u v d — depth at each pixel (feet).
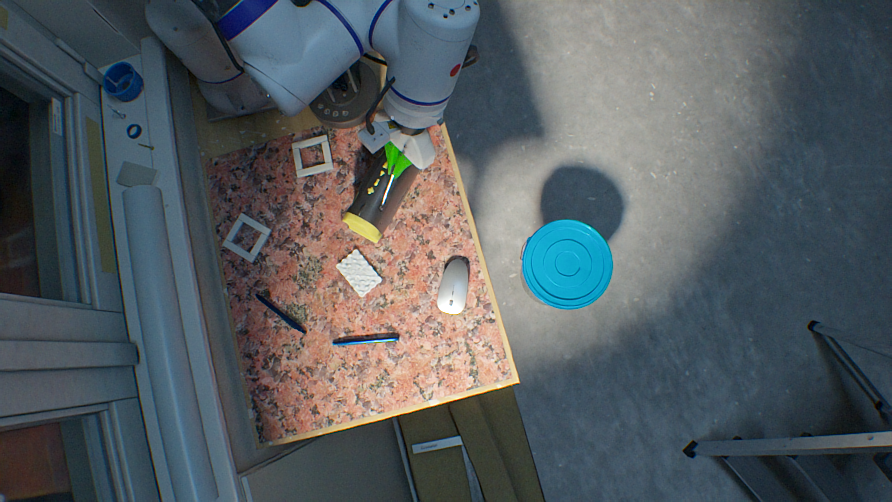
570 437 5.494
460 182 3.432
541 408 5.559
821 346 5.535
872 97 6.029
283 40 1.949
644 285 5.741
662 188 5.922
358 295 3.325
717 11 6.300
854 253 5.699
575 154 6.031
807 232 5.766
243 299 3.349
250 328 3.315
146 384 2.688
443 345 3.251
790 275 5.689
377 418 3.194
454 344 3.250
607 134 6.059
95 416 2.318
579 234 4.917
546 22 6.344
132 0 3.058
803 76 6.107
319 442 3.798
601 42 6.270
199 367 2.694
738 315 5.639
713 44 6.219
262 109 3.544
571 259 4.879
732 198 5.871
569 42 6.284
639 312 5.692
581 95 6.156
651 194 5.915
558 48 6.274
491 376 3.208
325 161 3.460
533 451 5.484
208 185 3.495
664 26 6.283
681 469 5.382
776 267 5.712
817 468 4.116
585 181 5.970
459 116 6.165
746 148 5.969
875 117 5.981
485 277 3.319
